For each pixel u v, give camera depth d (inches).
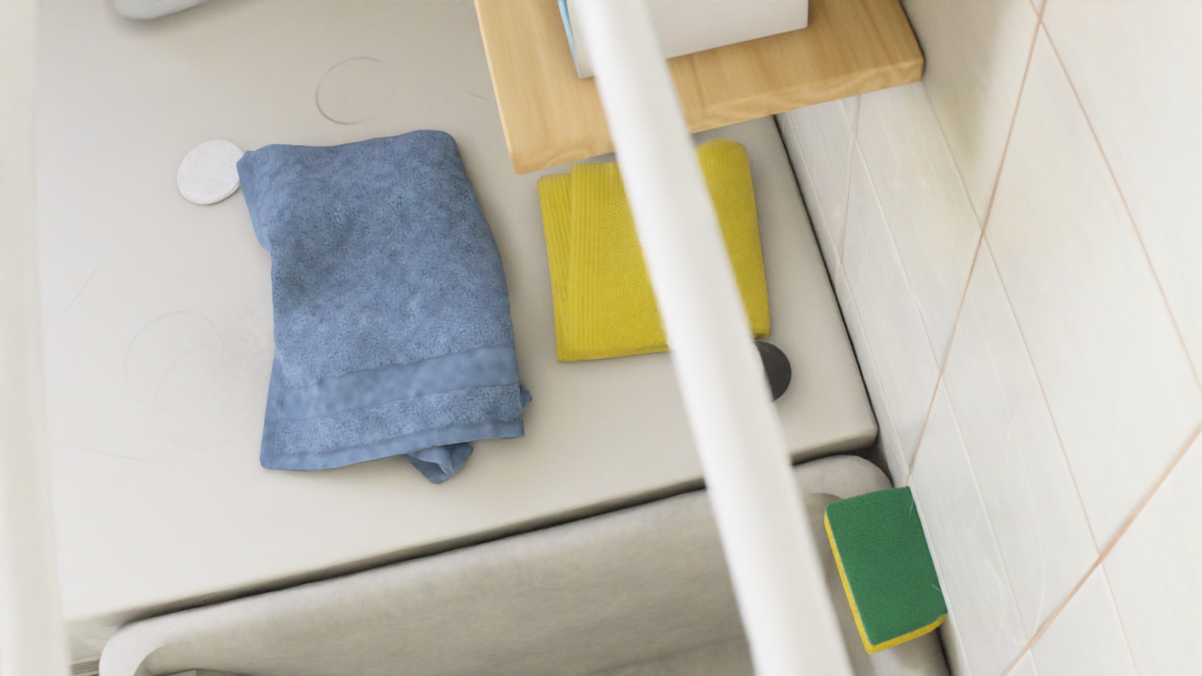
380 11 44.70
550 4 26.00
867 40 25.08
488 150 42.09
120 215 42.38
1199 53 14.32
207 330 40.41
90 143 43.67
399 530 37.40
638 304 38.97
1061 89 18.79
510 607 38.29
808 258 39.69
